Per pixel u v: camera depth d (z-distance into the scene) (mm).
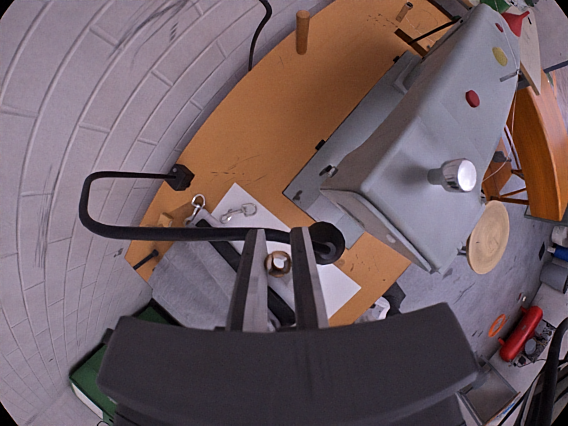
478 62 101
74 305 379
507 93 101
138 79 233
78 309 409
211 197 402
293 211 397
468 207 109
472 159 116
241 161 390
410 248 119
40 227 187
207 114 496
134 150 346
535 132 385
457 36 120
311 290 63
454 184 81
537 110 320
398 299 1020
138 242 426
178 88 332
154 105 311
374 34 337
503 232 571
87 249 360
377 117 362
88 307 473
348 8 329
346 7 329
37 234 183
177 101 360
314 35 347
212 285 405
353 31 340
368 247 398
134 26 149
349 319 420
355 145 372
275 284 400
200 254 381
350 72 356
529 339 781
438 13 301
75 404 368
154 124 349
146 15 149
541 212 496
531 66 195
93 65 142
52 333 277
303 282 66
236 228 129
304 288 64
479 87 106
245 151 388
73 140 190
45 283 231
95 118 207
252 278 69
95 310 535
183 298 403
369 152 155
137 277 805
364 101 360
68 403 327
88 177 149
